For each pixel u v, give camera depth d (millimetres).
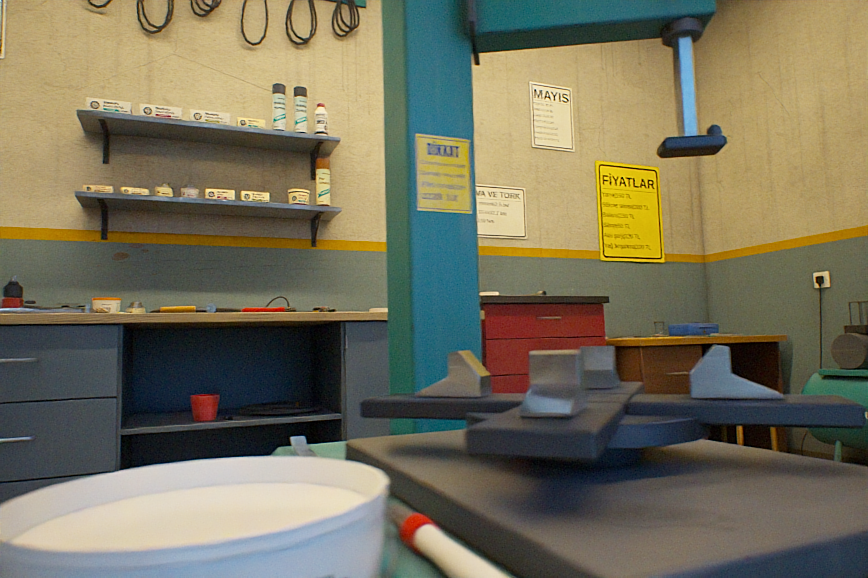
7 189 2579
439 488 556
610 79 3901
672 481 551
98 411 2091
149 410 2700
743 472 579
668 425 563
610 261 3768
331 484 421
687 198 4062
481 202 3448
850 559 395
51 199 2638
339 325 2487
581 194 3729
